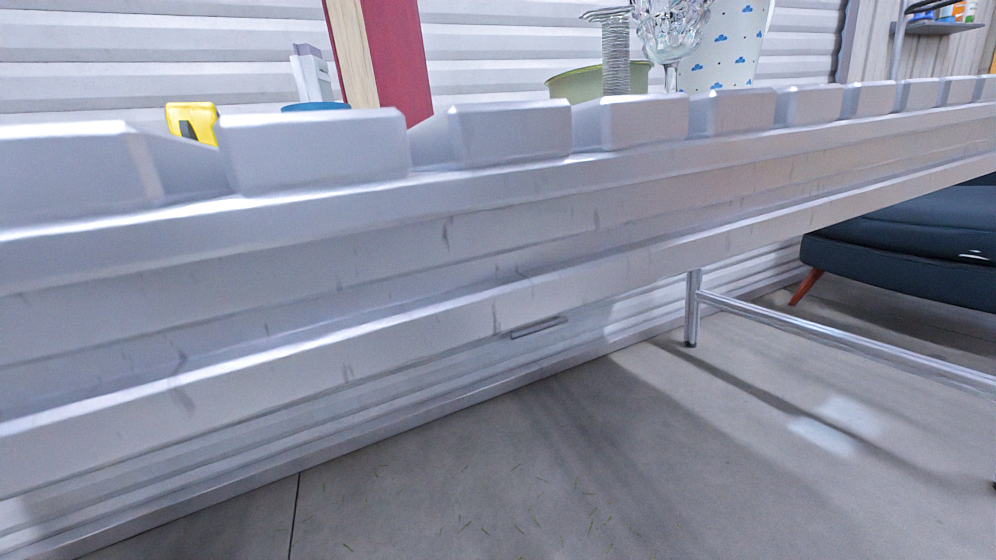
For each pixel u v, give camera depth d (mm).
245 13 718
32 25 611
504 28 928
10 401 61
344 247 71
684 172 94
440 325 84
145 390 63
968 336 1139
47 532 758
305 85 235
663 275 113
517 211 86
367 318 80
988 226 904
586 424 956
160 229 51
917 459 761
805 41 1391
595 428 940
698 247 117
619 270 104
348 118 58
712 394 1013
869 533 638
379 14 315
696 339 1236
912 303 1366
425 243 78
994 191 1090
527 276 95
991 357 1036
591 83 242
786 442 835
